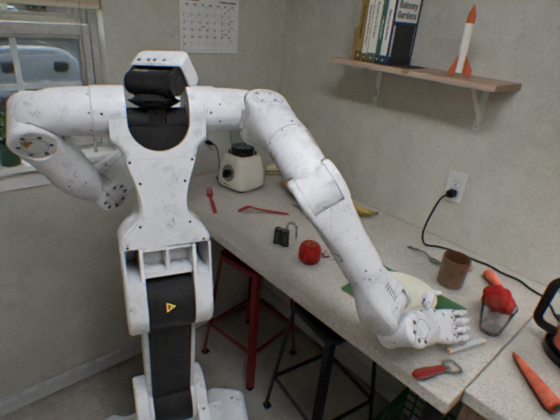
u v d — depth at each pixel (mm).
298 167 748
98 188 964
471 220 1460
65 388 1879
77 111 766
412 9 1364
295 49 1910
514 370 967
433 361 973
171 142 859
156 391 1144
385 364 978
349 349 2113
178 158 868
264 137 816
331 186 725
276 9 1867
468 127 1392
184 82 850
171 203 894
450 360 973
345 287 1205
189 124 857
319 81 1845
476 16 1291
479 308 1176
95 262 1757
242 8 1753
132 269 961
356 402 1945
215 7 1667
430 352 999
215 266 2243
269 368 2089
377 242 1481
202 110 855
